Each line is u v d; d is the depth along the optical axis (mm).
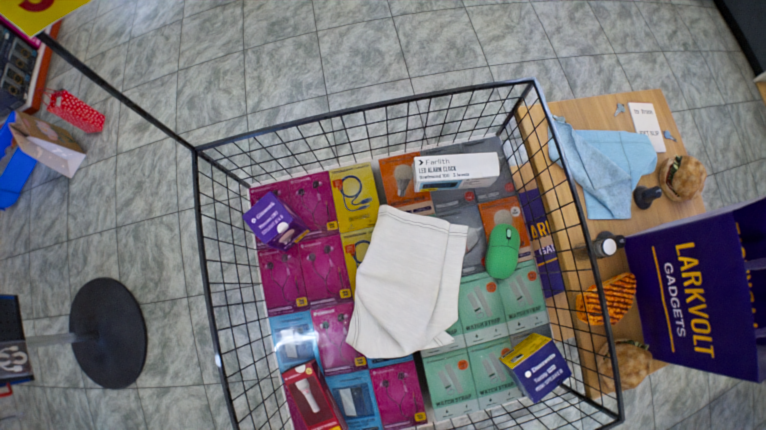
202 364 1118
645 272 537
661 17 1472
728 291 348
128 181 1269
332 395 595
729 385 1065
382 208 655
